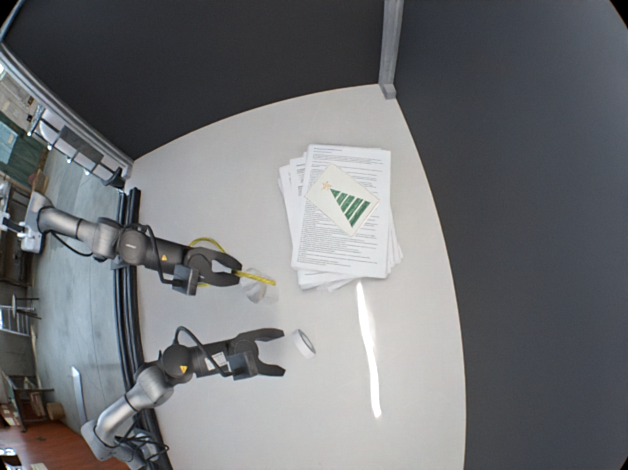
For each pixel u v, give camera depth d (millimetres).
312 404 569
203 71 581
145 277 709
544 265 238
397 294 607
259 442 555
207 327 647
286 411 571
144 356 649
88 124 539
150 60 465
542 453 156
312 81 723
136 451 471
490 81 266
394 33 521
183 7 359
